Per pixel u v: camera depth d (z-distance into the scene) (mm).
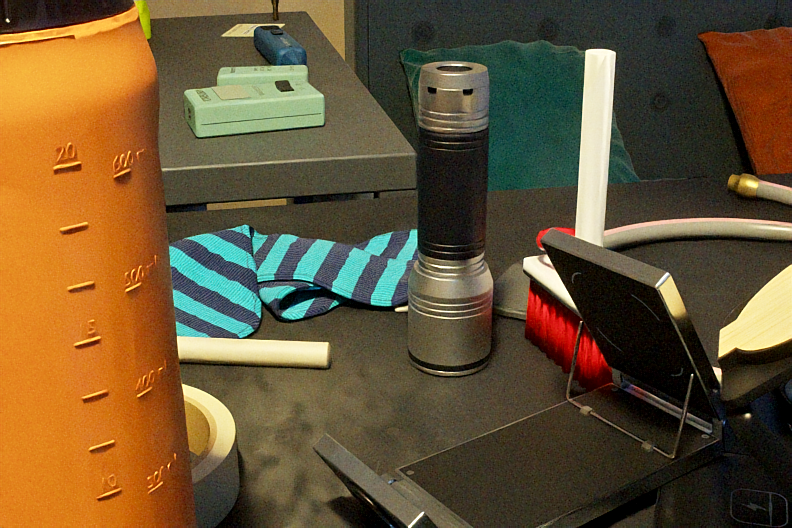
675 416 429
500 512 374
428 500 385
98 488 262
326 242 608
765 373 330
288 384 492
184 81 1013
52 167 229
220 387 489
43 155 227
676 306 371
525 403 475
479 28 2094
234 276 573
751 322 359
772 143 2052
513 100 1960
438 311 485
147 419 268
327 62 1090
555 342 510
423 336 494
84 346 247
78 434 254
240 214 709
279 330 545
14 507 257
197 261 589
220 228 685
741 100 2106
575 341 488
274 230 681
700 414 417
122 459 264
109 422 258
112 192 242
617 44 2164
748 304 375
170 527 285
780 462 333
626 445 411
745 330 357
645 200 736
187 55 1134
